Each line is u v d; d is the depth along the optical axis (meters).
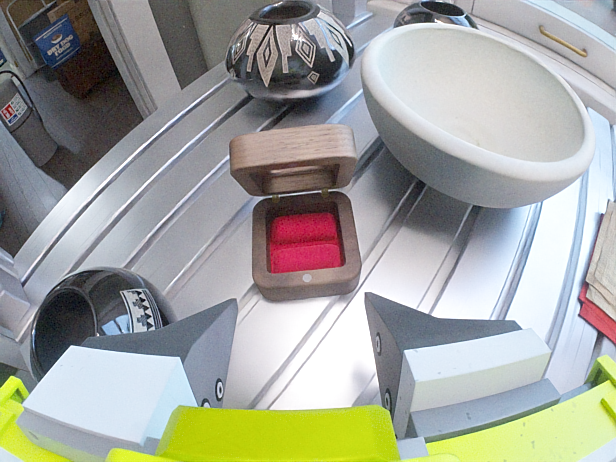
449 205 0.227
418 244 0.214
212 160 0.267
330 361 0.180
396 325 0.089
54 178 1.461
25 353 0.185
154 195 0.254
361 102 0.292
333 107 0.291
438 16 0.259
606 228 0.195
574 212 0.215
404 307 0.106
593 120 0.276
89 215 0.250
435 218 0.223
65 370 0.062
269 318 0.196
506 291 0.202
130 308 0.140
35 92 2.200
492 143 0.236
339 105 0.292
